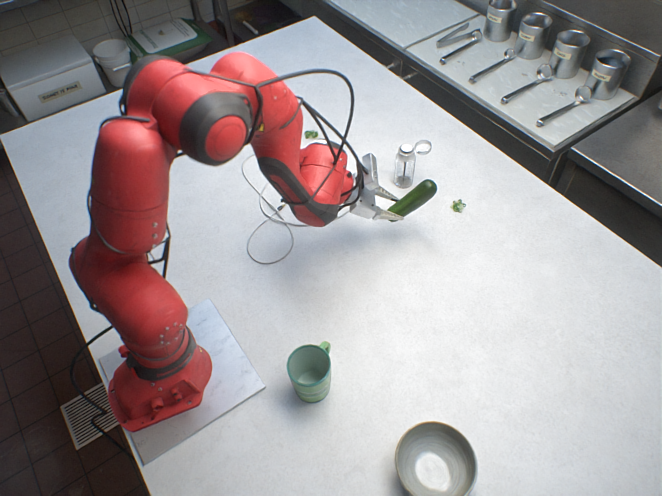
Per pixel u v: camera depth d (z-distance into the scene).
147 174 0.706
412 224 1.380
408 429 0.972
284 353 1.157
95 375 2.046
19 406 1.978
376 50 2.019
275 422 1.060
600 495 0.952
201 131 0.674
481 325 1.182
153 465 1.016
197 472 1.004
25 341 2.155
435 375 1.111
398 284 1.261
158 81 0.712
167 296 0.810
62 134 1.678
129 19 3.037
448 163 1.523
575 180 1.598
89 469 1.822
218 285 1.280
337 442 1.030
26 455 1.861
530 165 1.632
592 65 1.617
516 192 1.439
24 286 2.333
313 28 2.035
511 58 1.800
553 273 1.264
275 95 0.804
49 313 2.237
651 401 1.058
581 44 1.703
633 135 1.538
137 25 3.205
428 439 1.006
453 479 0.967
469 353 1.140
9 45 2.862
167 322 0.795
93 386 2.017
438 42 1.857
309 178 1.042
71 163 1.587
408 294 1.242
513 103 1.655
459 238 1.344
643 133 1.541
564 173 1.608
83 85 2.780
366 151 1.570
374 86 1.778
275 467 1.005
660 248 1.463
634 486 0.959
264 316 1.219
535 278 1.257
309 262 1.314
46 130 1.694
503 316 1.195
